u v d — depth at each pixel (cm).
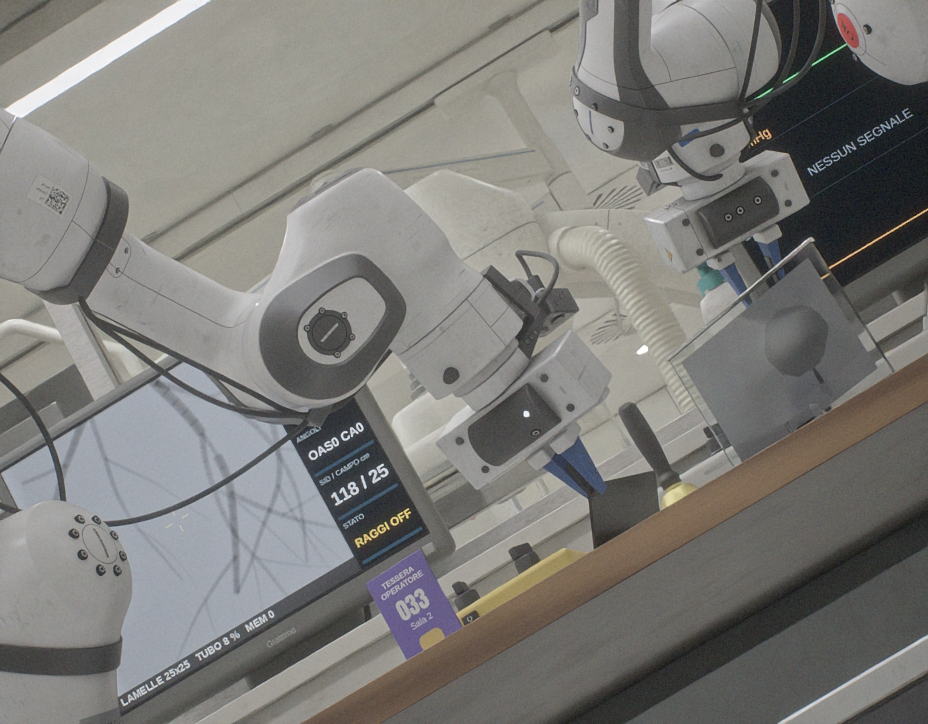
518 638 158.0
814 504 173.3
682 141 181.9
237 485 229.1
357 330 154.6
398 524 224.8
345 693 214.9
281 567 226.4
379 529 225.1
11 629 141.1
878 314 238.2
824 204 222.2
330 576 225.2
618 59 168.2
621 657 197.8
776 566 196.4
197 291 164.3
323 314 154.0
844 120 223.5
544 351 162.1
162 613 228.0
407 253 157.6
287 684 215.0
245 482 229.0
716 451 191.8
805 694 206.7
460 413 167.1
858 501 185.4
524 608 158.3
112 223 154.1
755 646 208.6
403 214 158.4
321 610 224.7
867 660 206.1
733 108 174.7
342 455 227.4
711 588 187.0
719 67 172.4
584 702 214.8
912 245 219.6
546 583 158.4
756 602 213.7
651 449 180.1
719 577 183.2
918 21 124.5
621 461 240.8
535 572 175.8
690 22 172.8
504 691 178.2
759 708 207.3
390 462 226.3
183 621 227.4
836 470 163.1
